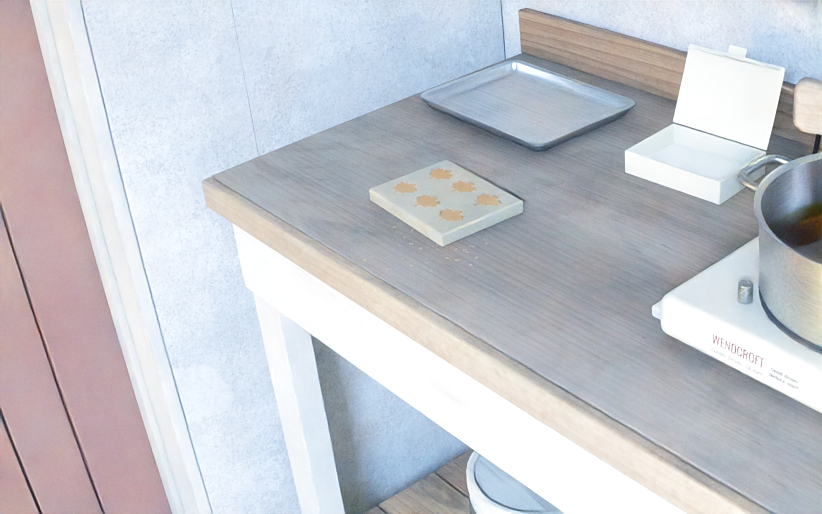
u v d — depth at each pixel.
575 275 1.093
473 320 1.044
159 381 1.536
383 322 1.191
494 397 1.063
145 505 1.724
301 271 1.313
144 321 1.483
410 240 1.192
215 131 1.450
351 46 1.539
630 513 0.949
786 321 0.870
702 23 1.372
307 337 1.483
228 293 1.555
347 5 1.510
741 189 1.207
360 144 1.427
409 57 1.610
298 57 1.491
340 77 1.546
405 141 1.419
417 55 1.618
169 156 1.420
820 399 0.835
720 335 0.905
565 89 1.501
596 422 0.893
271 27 1.448
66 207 1.467
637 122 1.395
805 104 0.856
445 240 1.169
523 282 1.092
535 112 1.446
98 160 1.371
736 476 0.813
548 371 0.960
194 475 1.628
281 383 1.527
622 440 0.871
